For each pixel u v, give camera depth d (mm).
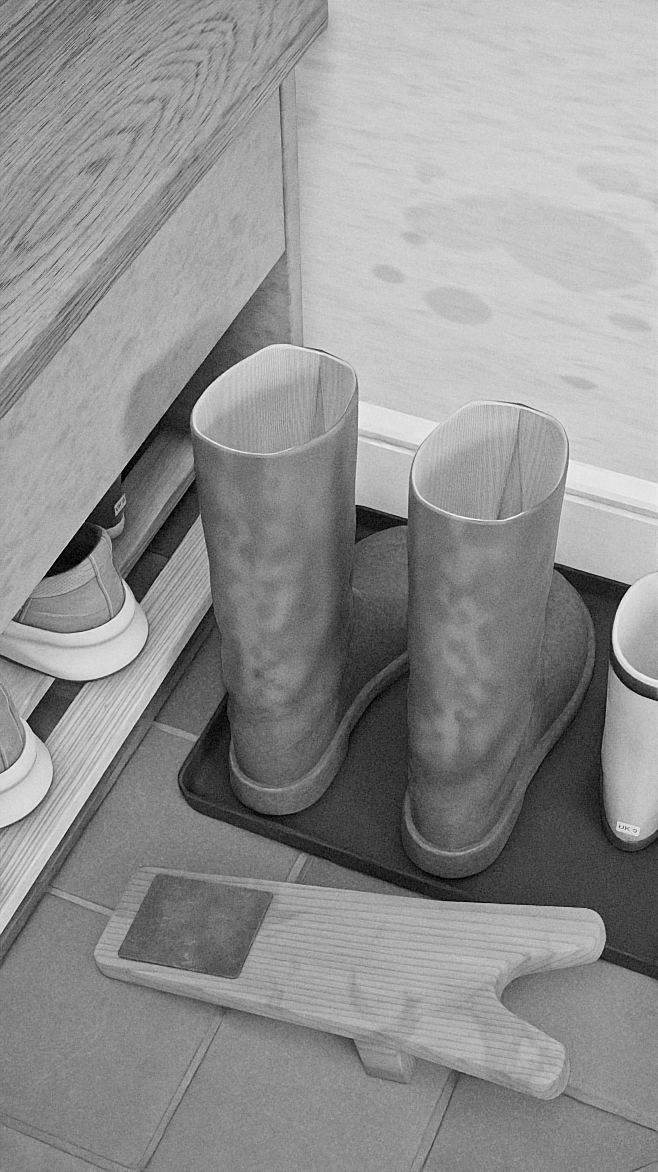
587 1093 1062
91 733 1163
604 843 1180
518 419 987
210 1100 1060
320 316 1281
